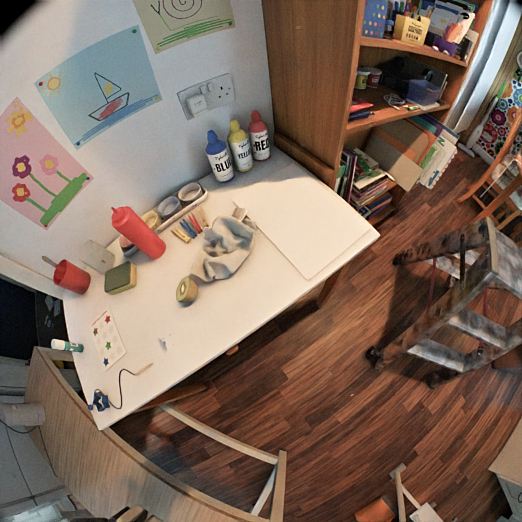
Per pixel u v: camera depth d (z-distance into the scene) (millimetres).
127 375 392
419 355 744
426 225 1284
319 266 442
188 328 424
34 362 495
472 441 739
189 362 399
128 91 262
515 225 1245
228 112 461
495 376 863
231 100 426
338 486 783
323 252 453
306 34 233
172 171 516
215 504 364
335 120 377
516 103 732
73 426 412
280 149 609
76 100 196
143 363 401
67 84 155
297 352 1072
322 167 505
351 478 794
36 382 464
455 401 867
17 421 276
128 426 948
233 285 450
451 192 1392
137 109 310
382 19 161
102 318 444
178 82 315
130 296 460
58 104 172
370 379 988
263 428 942
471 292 438
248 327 417
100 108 249
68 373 984
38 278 388
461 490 605
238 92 421
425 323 648
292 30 241
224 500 780
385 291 1146
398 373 981
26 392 444
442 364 716
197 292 451
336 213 487
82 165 318
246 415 971
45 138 201
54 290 463
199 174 586
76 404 447
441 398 891
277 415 963
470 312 556
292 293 435
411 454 798
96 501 306
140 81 260
